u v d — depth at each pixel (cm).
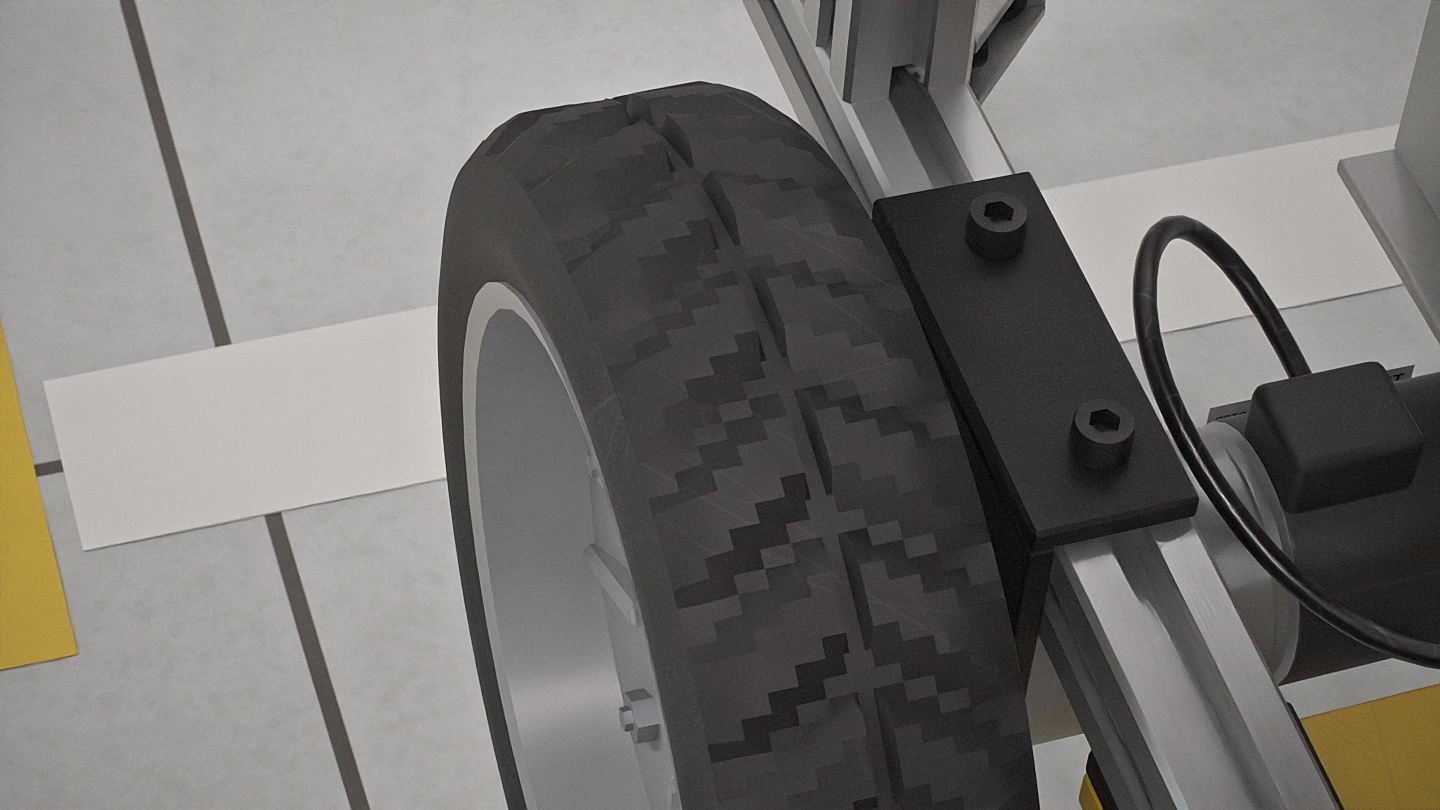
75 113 78.3
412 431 72.3
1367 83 81.3
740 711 41.9
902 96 51.7
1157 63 81.3
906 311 44.4
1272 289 76.4
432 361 73.7
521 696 55.5
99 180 76.9
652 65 80.3
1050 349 46.9
